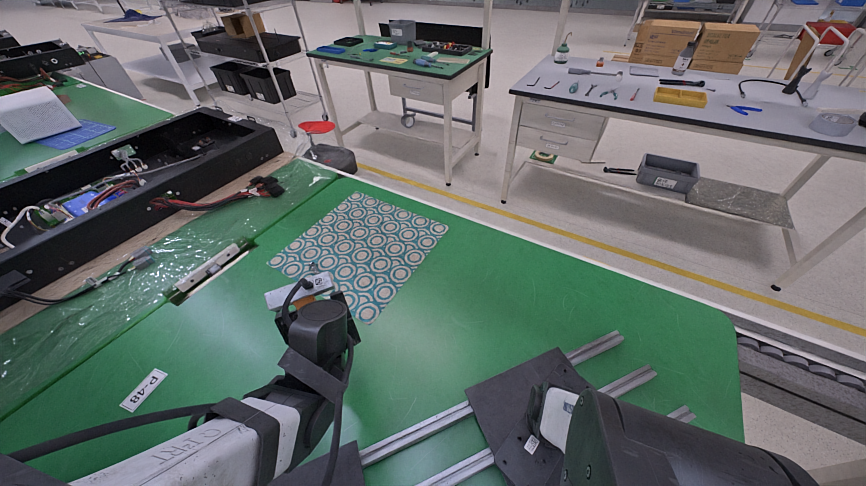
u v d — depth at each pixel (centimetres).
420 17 699.8
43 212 91.1
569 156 171.6
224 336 64.6
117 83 337.3
